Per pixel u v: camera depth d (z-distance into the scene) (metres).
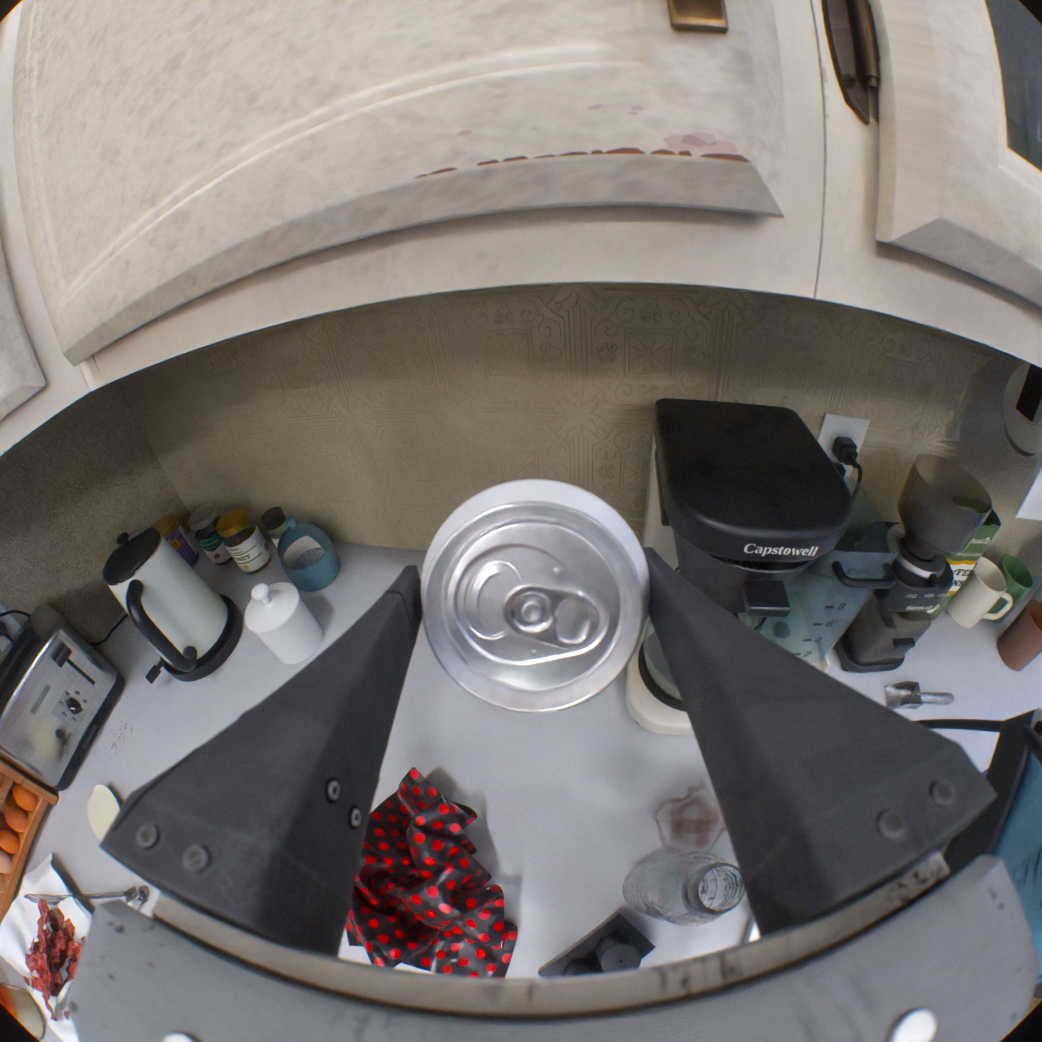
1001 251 0.052
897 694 0.376
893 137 0.054
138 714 0.446
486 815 0.369
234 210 0.100
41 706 0.303
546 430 0.508
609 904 0.280
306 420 0.571
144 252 0.111
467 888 0.277
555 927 0.267
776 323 0.357
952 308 0.086
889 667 0.394
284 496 0.699
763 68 0.053
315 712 0.062
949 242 0.063
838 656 0.439
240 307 0.148
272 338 0.486
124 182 0.092
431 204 0.101
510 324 0.428
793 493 0.247
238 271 0.123
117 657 0.534
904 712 0.354
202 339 0.162
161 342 0.166
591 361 0.438
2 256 0.095
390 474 0.609
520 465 0.551
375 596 0.632
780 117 0.064
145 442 0.686
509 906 0.288
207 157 0.090
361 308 0.442
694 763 0.385
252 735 0.055
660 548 0.446
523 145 0.082
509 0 0.055
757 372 0.398
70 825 0.260
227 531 0.622
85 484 0.540
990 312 0.078
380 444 0.574
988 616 0.382
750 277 0.108
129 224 0.107
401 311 0.438
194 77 0.064
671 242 0.108
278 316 0.149
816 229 0.091
